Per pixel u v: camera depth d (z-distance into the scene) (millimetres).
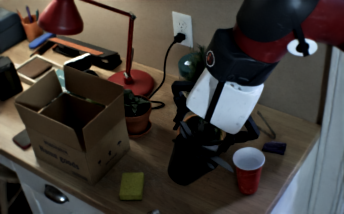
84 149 1473
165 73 1590
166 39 1662
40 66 1800
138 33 1725
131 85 1669
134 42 1764
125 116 1442
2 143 1529
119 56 1799
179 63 1490
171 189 1332
